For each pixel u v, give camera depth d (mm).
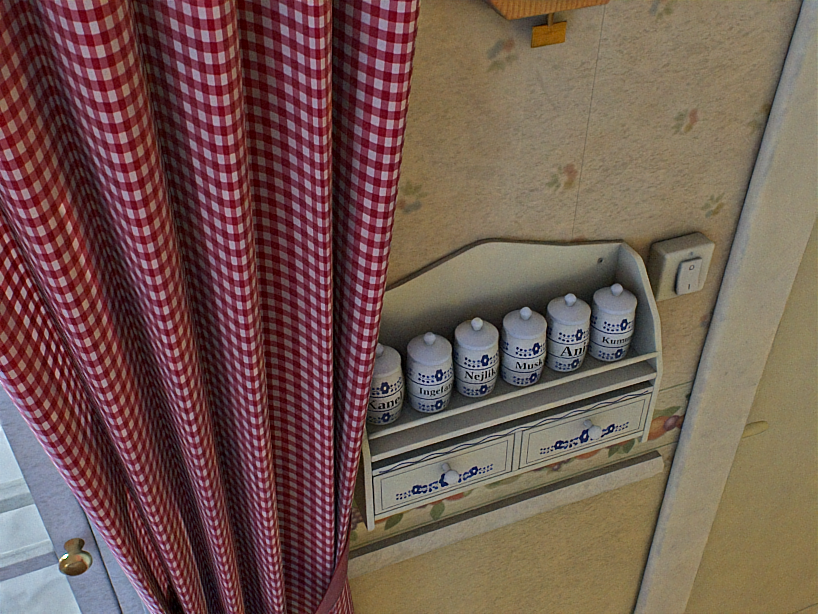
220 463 755
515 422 852
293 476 796
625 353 893
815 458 1691
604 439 917
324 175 560
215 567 775
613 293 860
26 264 584
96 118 484
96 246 580
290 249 631
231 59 491
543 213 835
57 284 527
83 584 985
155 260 542
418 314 840
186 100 517
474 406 810
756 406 1500
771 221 938
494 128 754
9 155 472
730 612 1975
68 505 907
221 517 718
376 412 807
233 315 602
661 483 1219
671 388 1091
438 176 761
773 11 796
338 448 768
